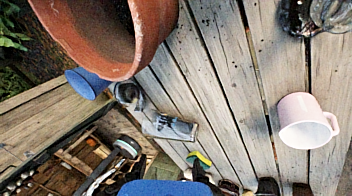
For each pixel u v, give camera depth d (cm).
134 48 21.5
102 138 342.7
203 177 18.2
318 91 21.7
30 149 125.9
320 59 18.8
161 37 17.4
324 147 28.5
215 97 30.3
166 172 220.4
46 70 212.8
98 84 31.0
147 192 12.5
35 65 215.5
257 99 26.9
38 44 174.0
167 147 56.4
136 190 12.6
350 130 23.9
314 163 32.7
